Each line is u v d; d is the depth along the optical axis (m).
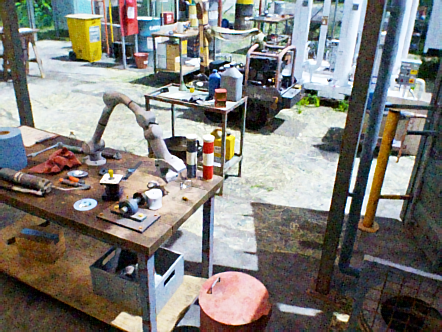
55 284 2.265
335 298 2.548
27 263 2.412
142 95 6.373
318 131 5.207
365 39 1.890
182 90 3.802
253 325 1.832
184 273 2.382
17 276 2.307
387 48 1.952
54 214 1.772
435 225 2.870
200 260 2.826
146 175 2.115
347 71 6.067
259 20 9.265
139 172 2.143
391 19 1.898
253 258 2.866
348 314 2.438
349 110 2.048
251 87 5.020
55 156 2.173
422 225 3.018
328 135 5.090
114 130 4.992
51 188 1.916
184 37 6.443
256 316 1.828
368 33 1.874
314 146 4.757
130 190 1.968
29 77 7.090
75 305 2.132
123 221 1.708
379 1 1.803
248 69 4.881
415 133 2.284
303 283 2.659
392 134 2.896
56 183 2.006
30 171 2.109
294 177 4.024
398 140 4.515
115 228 1.683
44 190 1.887
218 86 3.640
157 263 2.339
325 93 6.137
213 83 3.633
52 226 2.761
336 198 2.268
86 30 7.951
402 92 5.781
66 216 1.750
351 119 2.061
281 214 3.404
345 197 2.241
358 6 5.570
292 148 4.682
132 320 2.057
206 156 2.012
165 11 9.364
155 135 1.855
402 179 4.066
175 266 2.162
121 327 2.014
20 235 2.412
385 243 3.085
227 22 12.495
